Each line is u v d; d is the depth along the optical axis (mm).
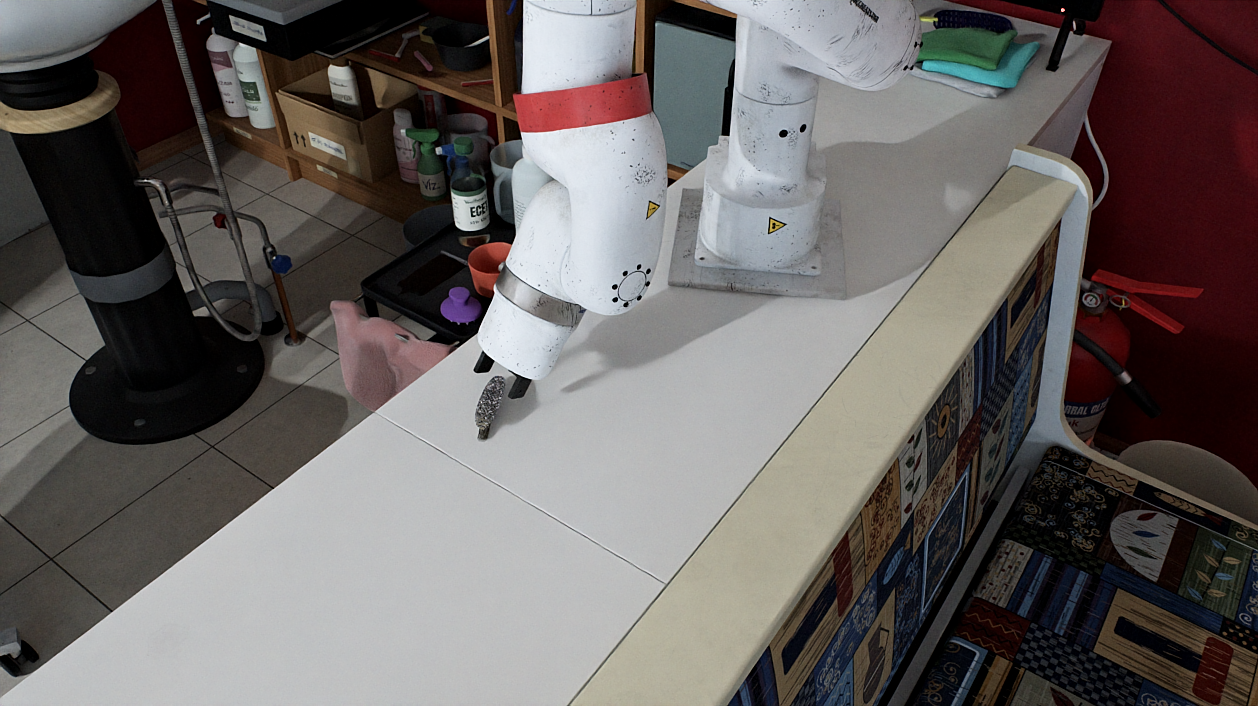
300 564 716
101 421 1897
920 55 1329
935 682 1028
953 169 1159
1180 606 1097
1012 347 1056
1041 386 1271
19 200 2366
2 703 631
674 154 1780
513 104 1986
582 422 831
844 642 816
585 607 691
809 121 915
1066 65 1383
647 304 955
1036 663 1040
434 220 2169
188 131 2739
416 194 2393
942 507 974
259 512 753
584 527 745
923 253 1027
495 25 1863
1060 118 1347
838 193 1115
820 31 681
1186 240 1583
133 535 1717
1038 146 1289
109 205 1676
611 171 669
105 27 1412
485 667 654
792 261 985
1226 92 1433
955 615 1226
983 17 1505
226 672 649
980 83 1315
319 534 737
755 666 676
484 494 769
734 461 799
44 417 1935
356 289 2263
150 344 1865
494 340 796
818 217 977
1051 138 1350
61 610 1599
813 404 851
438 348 1617
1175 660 1044
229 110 2666
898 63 784
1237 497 1488
